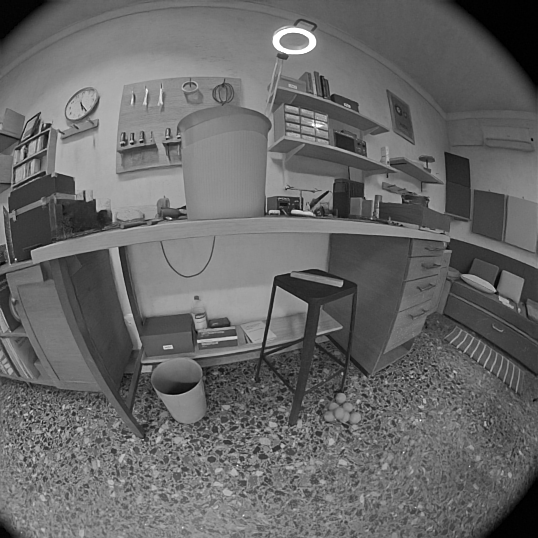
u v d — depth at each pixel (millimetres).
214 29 542
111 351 822
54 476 263
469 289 1166
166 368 853
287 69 789
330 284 719
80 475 348
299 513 361
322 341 1394
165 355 972
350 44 702
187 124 377
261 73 778
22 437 322
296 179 1097
